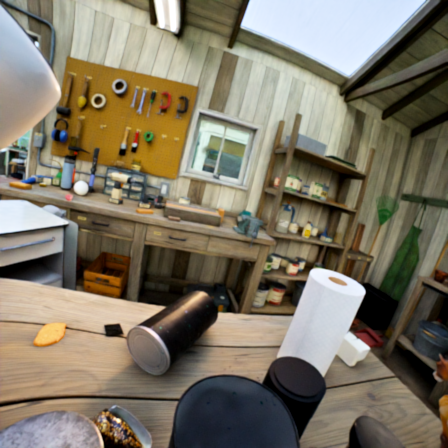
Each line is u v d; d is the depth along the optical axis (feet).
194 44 5.527
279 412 0.560
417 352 4.972
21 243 2.290
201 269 7.101
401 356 5.887
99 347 1.252
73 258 3.298
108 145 5.601
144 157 5.908
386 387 1.427
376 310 7.314
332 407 1.196
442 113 6.782
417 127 7.660
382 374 1.554
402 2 4.314
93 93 5.174
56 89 0.476
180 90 5.703
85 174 5.687
